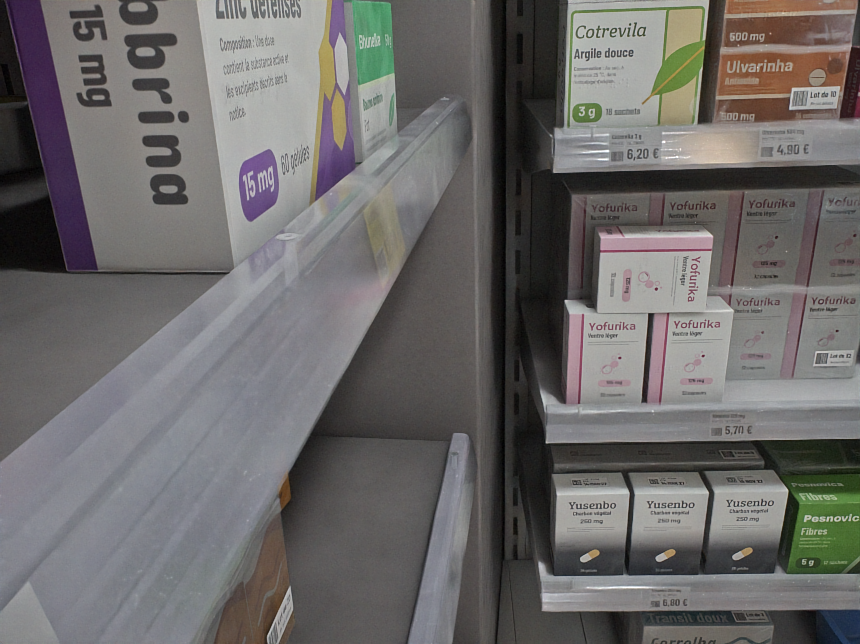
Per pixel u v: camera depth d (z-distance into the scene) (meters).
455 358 0.582
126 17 0.156
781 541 0.754
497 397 0.881
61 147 0.169
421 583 0.439
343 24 0.270
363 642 0.399
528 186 0.888
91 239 0.177
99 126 0.166
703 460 0.758
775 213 0.655
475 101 0.508
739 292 0.684
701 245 0.616
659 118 0.580
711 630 0.813
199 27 0.155
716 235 0.664
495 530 0.896
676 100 0.575
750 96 0.573
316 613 0.419
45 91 0.164
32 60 0.162
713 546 0.734
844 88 0.592
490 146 0.666
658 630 0.814
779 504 0.714
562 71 0.587
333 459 0.566
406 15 0.492
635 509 0.719
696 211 0.657
